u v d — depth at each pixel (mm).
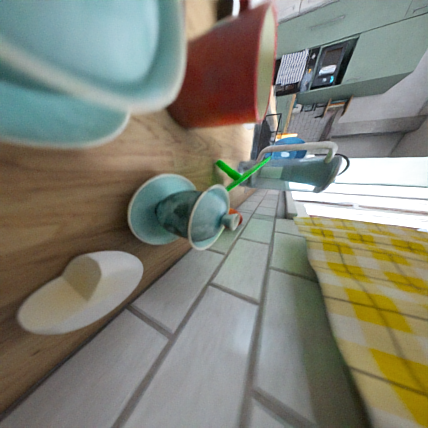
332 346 123
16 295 82
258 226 367
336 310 103
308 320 143
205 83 107
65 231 95
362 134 2307
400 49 1566
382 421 59
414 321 93
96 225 111
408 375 74
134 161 125
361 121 2170
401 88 1997
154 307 156
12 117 60
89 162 96
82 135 79
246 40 84
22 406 92
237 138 345
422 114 1979
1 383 86
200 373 106
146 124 126
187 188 187
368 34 1603
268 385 101
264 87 142
